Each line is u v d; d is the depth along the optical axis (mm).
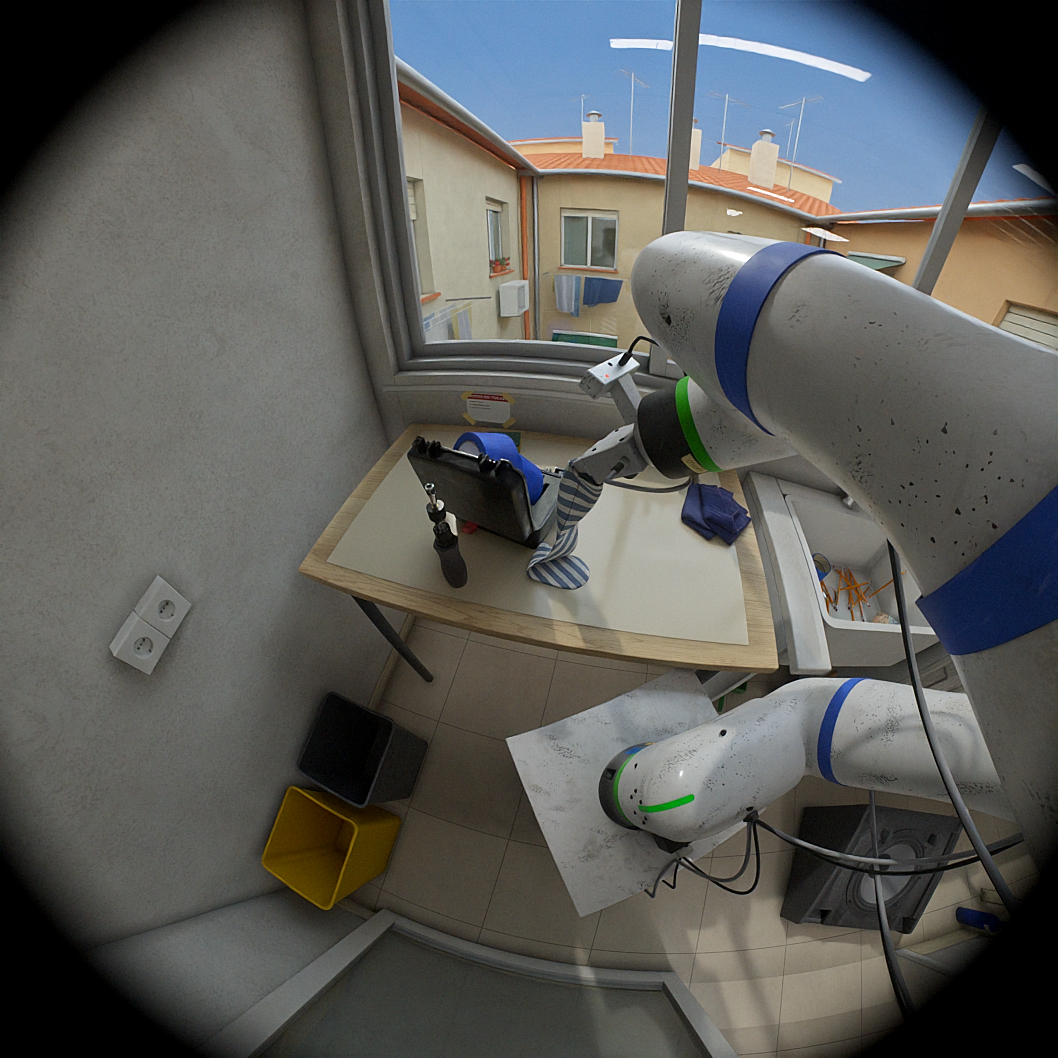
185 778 340
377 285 691
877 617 635
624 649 515
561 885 717
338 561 646
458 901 666
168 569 380
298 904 462
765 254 86
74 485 194
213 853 335
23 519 127
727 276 103
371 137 384
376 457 1059
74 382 165
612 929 573
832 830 544
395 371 905
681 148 339
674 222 475
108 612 254
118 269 165
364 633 1118
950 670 414
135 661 277
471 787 1001
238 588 564
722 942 459
